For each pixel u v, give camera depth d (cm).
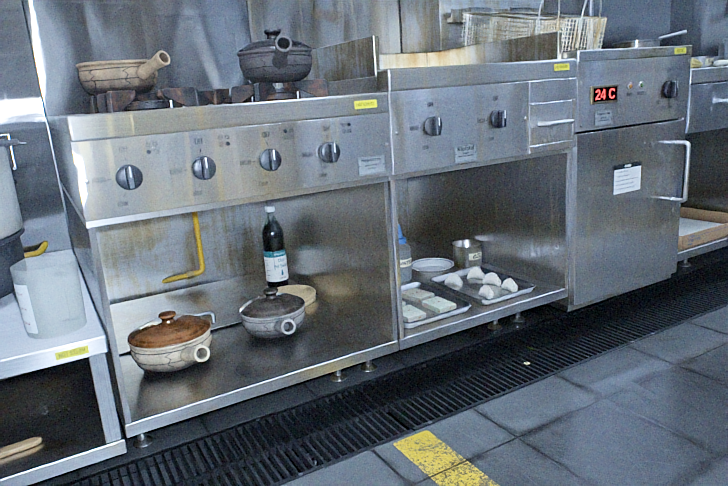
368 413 153.0
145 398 126.6
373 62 133.7
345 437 145.8
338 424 148.3
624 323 195.4
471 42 209.9
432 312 161.9
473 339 191.4
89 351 108.7
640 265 187.1
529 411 147.5
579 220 169.1
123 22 177.5
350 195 151.9
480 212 201.0
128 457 140.6
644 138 176.9
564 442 134.0
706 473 120.6
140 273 191.9
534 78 150.6
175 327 138.2
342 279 165.5
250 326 150.4
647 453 128.1
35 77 168.9
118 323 169.9
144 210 109.2
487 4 212.5
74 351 107.4
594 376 162.4
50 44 169.3
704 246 206.3
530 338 190.9
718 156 232.1
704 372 160.4
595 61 160.7
